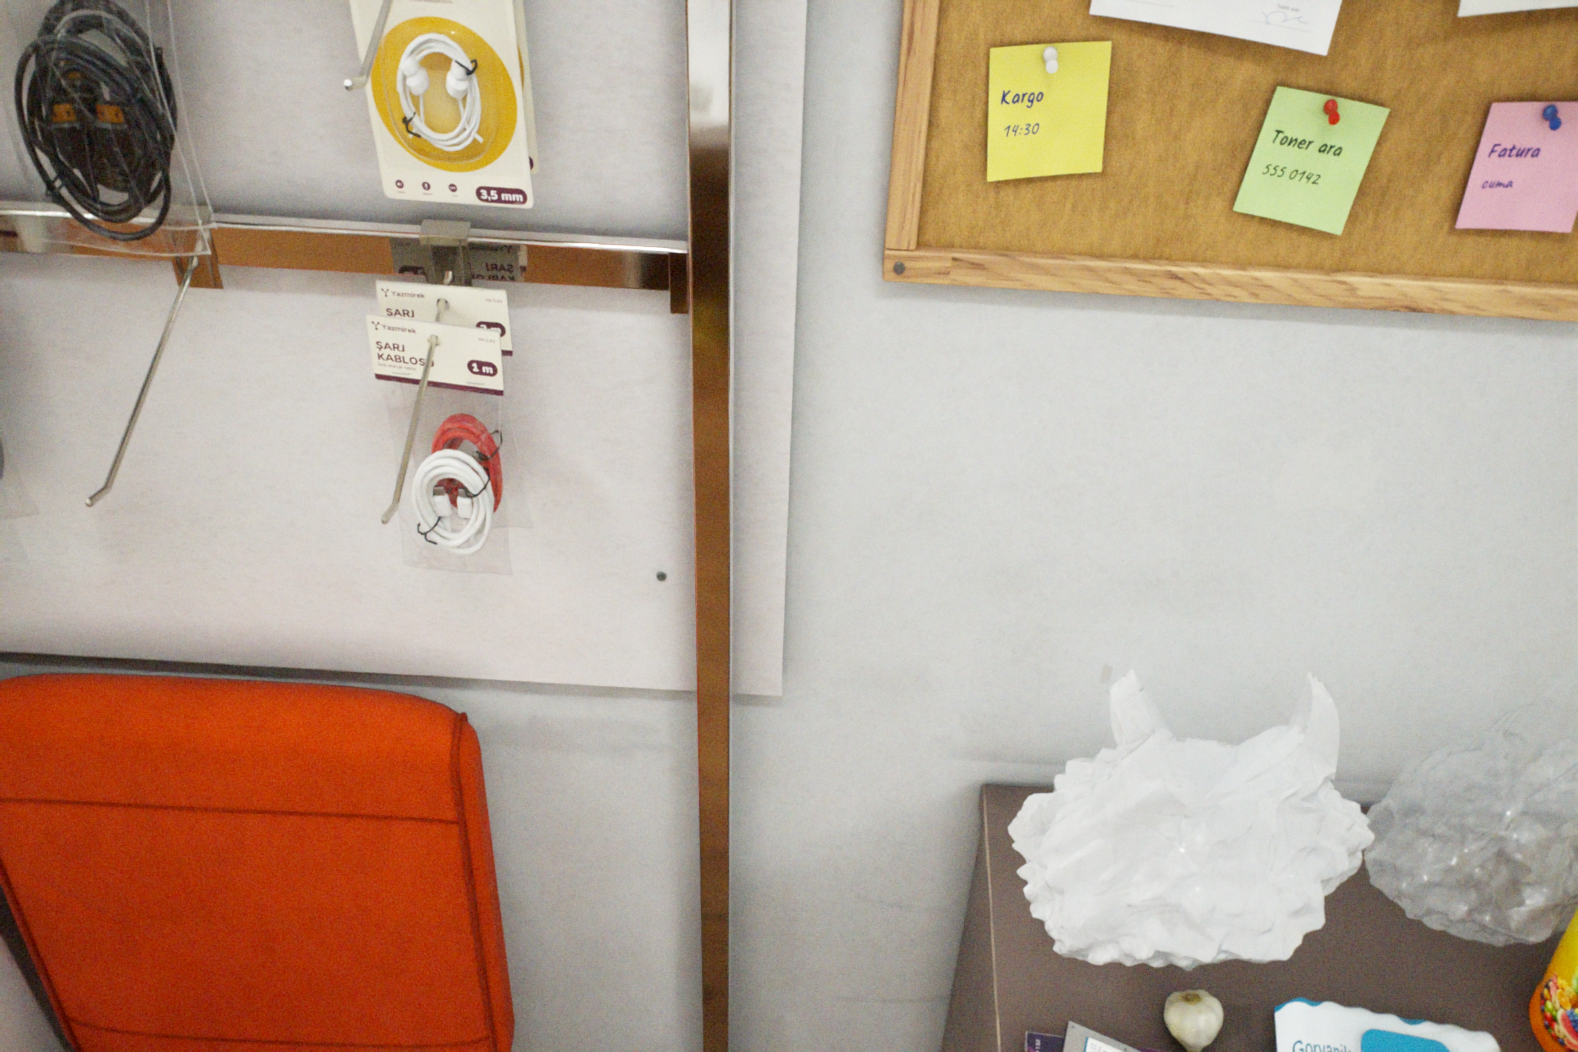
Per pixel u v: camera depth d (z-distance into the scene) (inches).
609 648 49.03
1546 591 47.13
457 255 38.26
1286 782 46.51
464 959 54.23
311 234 38.08
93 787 49.26
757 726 52.62
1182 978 49.81
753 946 61.57
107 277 40.27
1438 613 47.91
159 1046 57.52
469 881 51.76
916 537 46.55
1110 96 36.38
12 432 43.91
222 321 41.08
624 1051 67.40
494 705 52.37
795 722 52.41
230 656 49.91
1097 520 45.84
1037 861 47.54
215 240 38.29
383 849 50.72
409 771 48.72
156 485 45.07
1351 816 47.37
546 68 35.95
